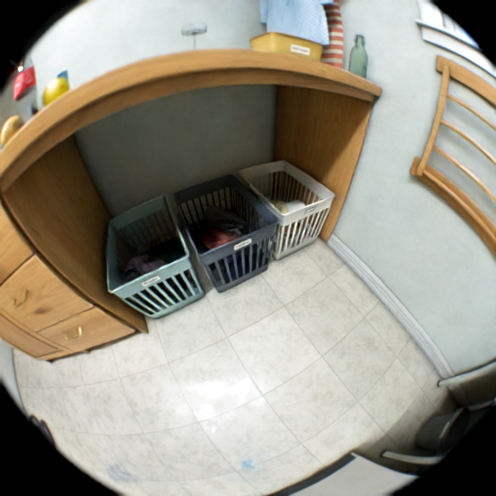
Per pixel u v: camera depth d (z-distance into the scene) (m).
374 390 0.483
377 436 0.295
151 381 0.535
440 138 0.309
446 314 0.431
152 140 0.726
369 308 0.777
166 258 1.003
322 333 0.717
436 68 0.158
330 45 0.383
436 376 0.404
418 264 0.559
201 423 0.432
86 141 0.512
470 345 0.264
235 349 0.680
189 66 0.189
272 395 0.537
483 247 0.254
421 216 0.496
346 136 0.648
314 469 0.238
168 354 0.639
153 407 0.447
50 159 0.277
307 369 0.608
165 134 0.744
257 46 0.338
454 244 0.381
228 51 0.194
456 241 0.370
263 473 0.249
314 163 0.897
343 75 0.314
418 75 0.242
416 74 0.246
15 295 0.154
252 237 0.674
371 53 0.327
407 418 0.304
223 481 0.200
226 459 0.306
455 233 0.369
